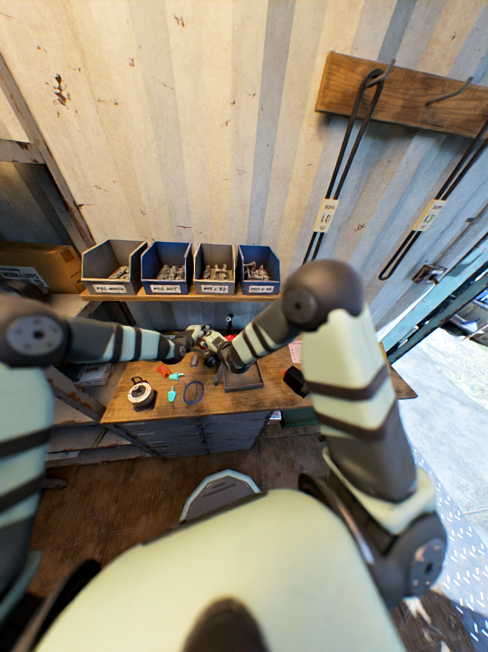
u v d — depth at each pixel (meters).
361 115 0.425
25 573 0.151
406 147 0.496
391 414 0.170
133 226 0.586
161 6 0.332
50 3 0.321
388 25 0.356
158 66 0.371
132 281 0.475
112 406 0.593
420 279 0.795
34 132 0.387
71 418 0.615
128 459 1.112
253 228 0.612
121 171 0.483
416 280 0.810
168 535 0.173
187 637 0.114
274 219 0.618
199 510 0.882
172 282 0.481
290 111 0.445
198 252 0.561
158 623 0.119
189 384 0.670
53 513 0.987
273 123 0.451
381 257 0.772
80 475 1.113
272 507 0.179
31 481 0.153
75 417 0.618
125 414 0.577
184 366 0.735
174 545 0.159
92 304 0.560
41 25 0.335
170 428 0.709
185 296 0.514
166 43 0.359
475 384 1.937
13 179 0.477
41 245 0.514
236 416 0.692
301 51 0.385
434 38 0.389
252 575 0.136
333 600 0.130
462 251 0.757
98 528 0.960
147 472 1.151
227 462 1.226
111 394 0.689
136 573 0.142
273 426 1.151
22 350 0.152
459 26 0.372
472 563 0.978
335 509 0.178
